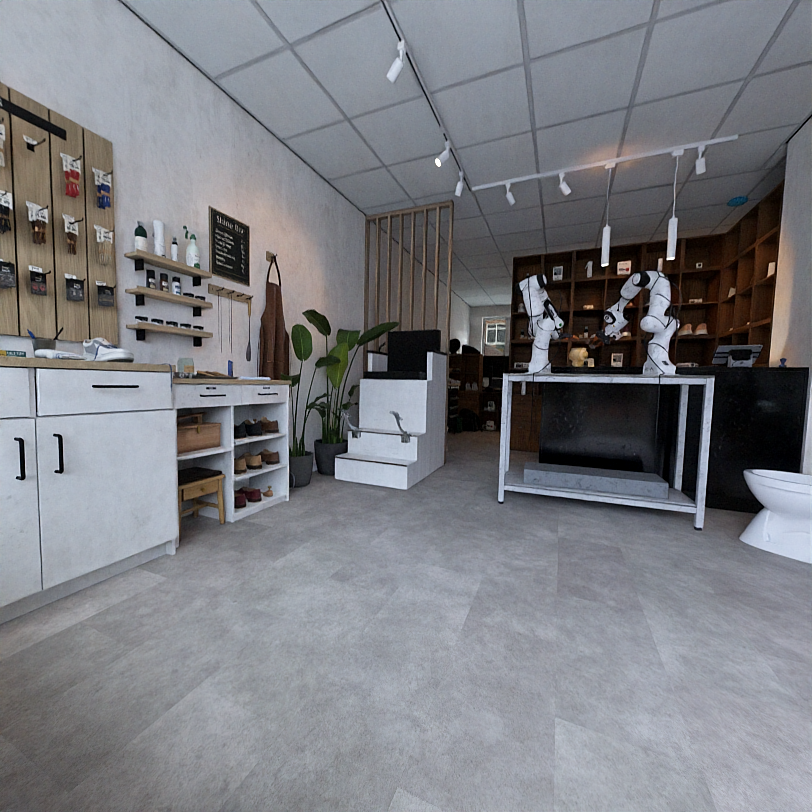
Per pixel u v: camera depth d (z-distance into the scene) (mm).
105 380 1420
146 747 826
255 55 2063
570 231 4317
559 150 2834
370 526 2115
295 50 2027
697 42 1925
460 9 1784
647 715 935
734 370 2478
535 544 1925
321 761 804
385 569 1634
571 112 2440
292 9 1804
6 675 1014
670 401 2634
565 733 881
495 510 2430
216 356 2373
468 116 2497
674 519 2338
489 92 2288
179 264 2009
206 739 847
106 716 899
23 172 1482
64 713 904
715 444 2541
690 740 871
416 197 3606
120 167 1819
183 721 890
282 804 721
